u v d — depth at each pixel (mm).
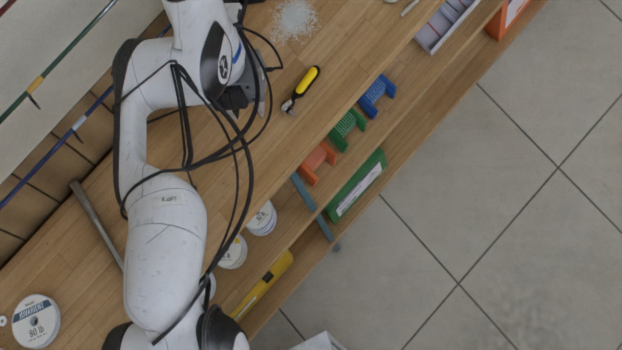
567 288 2467
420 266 2532
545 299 2468
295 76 1843
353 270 2554
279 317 2552
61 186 1822
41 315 1784
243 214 1388
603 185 2515
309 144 1808
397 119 2162
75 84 1631
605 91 2571
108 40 1621
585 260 2477
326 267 2565
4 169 1636
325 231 2333
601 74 2583
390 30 1838
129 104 1392
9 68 1465
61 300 1805
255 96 1442
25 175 1699
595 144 2542
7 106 1525
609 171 2521
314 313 2542
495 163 2567
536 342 2447
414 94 2170
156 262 1233
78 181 1860
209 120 1847
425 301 2509
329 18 1861
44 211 1835
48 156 1557
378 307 2522
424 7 1839
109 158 1857
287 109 1805
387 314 2515
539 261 2492
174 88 1391
